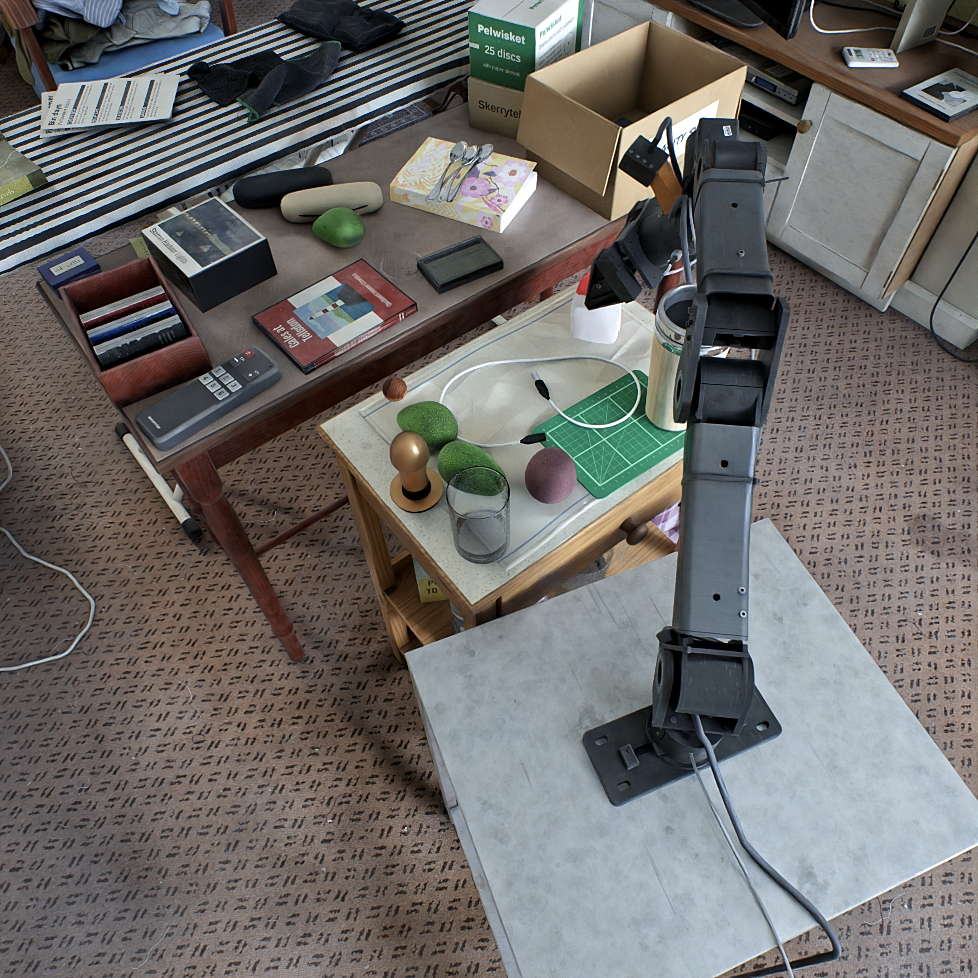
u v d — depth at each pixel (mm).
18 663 1570
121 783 1427
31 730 1489
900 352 2017
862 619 1582
